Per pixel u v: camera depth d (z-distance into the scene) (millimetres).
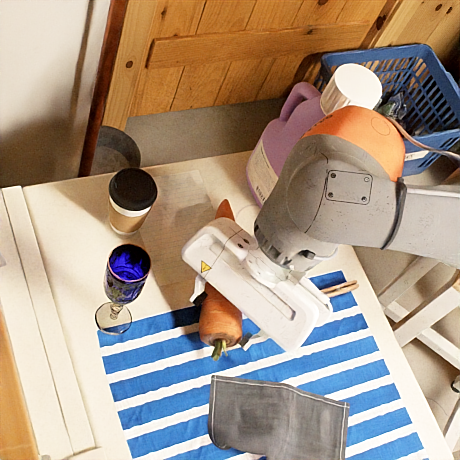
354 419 1010
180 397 957
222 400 970
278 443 939
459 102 2345
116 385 941
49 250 1010
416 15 2322
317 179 781
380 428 1014
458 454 1747
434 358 2186
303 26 2198
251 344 1023
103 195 1077
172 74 2187
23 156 1222
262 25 2134
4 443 363
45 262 1001
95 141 1245
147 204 972
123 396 937
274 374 1011
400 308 2073
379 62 2409
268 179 1090
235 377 991
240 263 932
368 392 1036
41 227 1024
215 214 1114
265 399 978
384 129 832
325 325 1071
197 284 971
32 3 932
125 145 2204
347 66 938
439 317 1422
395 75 2513
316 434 981
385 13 2275
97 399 927
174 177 1127
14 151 1195
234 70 2283
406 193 764
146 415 933
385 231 781
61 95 1149
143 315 1001
